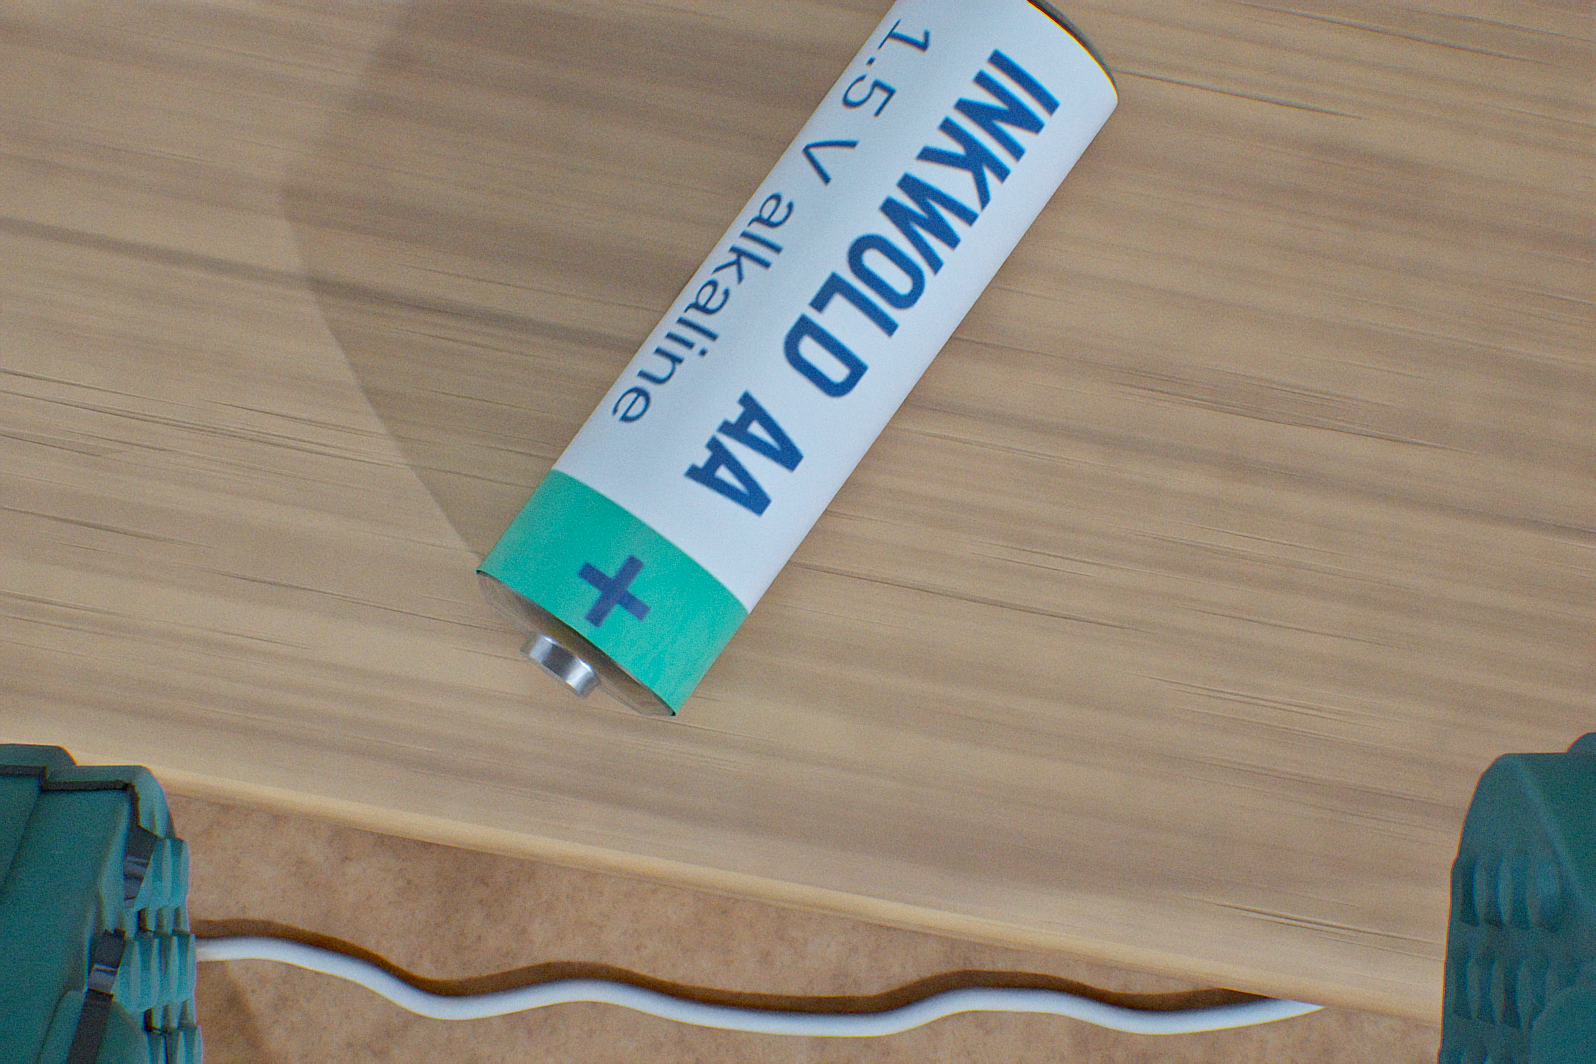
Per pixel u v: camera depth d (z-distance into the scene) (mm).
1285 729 237
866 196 223
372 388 234
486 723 233
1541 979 135
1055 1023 1097
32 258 233
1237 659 237
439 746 232
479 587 234
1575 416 241
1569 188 242
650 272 236
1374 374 240
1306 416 239
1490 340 241
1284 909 236
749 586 224
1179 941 236
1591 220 242
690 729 234
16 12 235
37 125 234
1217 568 238
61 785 139
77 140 234
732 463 221
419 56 237
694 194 237
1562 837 134
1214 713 237
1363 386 240
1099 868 235
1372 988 237
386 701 232
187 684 232
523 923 1087
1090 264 239
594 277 236
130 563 232
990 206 225
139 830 138
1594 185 242
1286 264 240
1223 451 239
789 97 238
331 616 233
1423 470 240
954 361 238
